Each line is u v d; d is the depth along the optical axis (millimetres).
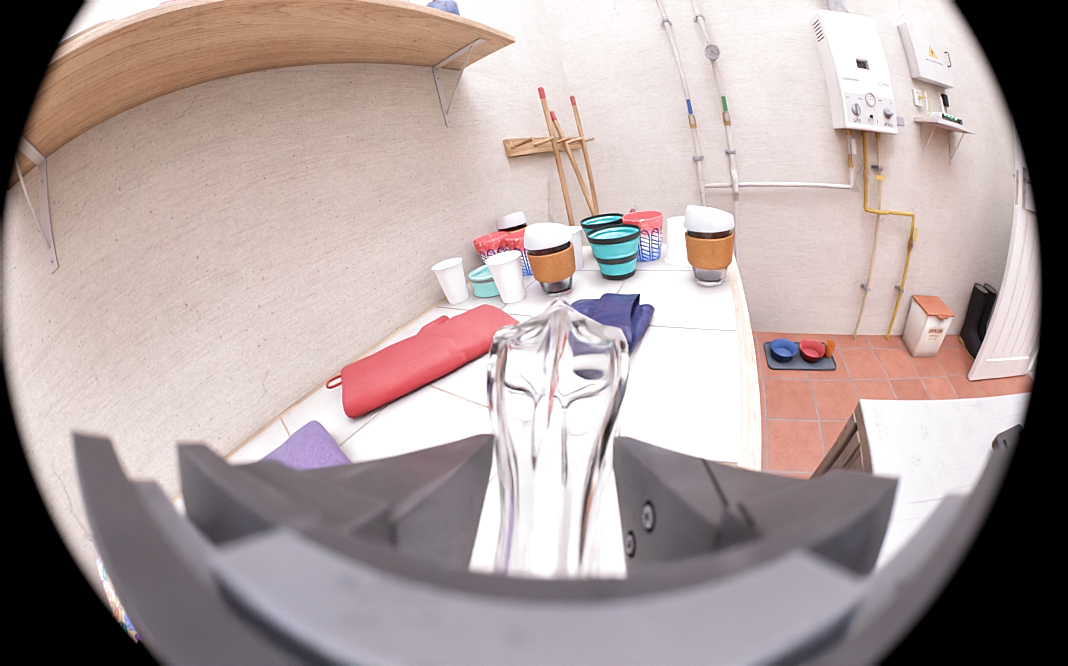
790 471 582
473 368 395
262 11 161
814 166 790
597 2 948
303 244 419
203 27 110
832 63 459
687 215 413
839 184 714
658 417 243
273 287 377
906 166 431
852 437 129
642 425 240
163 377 202
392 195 565
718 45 794
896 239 594
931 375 369
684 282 466
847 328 915
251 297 344
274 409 364
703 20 738
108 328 122
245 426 314
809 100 669
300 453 229
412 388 362
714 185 1084
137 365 164
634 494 61
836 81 490
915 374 456
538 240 492
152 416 171
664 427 230
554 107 1139
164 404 196
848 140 602
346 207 483
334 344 472
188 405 233
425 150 625
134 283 167
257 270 352
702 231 389
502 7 809
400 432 301
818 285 973
